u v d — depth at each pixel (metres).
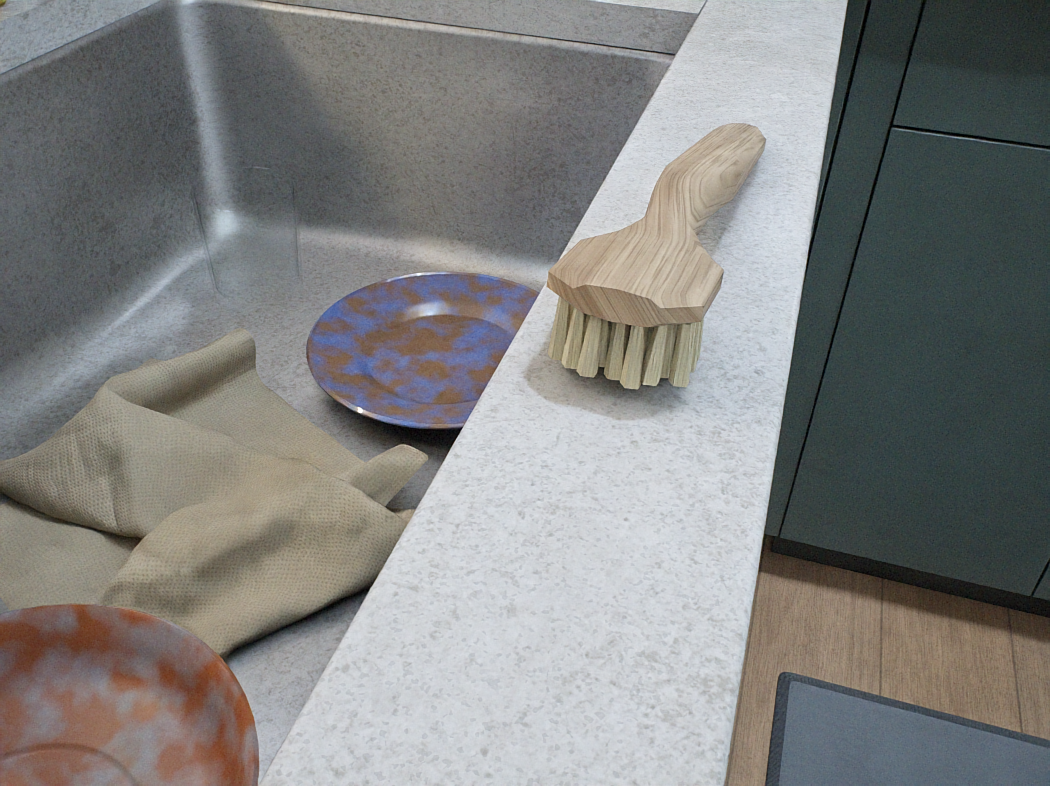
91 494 0.582
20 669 0.488
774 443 0.318
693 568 0.273
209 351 0.670
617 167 0.483
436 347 0.751
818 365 1.237
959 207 1.069
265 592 0.543
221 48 0.820
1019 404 1.183
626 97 0.741
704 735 0.231
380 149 0.830
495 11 0.737
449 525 0.283
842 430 1.279
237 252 0.866
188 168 0.854
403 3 0.755
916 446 1.260
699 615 0.260
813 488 1.347
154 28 0.775
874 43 1.002
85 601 0.547
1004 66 0.976
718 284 0.331
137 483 0.577
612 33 0.720
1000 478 1.250
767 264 0.411
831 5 0.721
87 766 0.462
